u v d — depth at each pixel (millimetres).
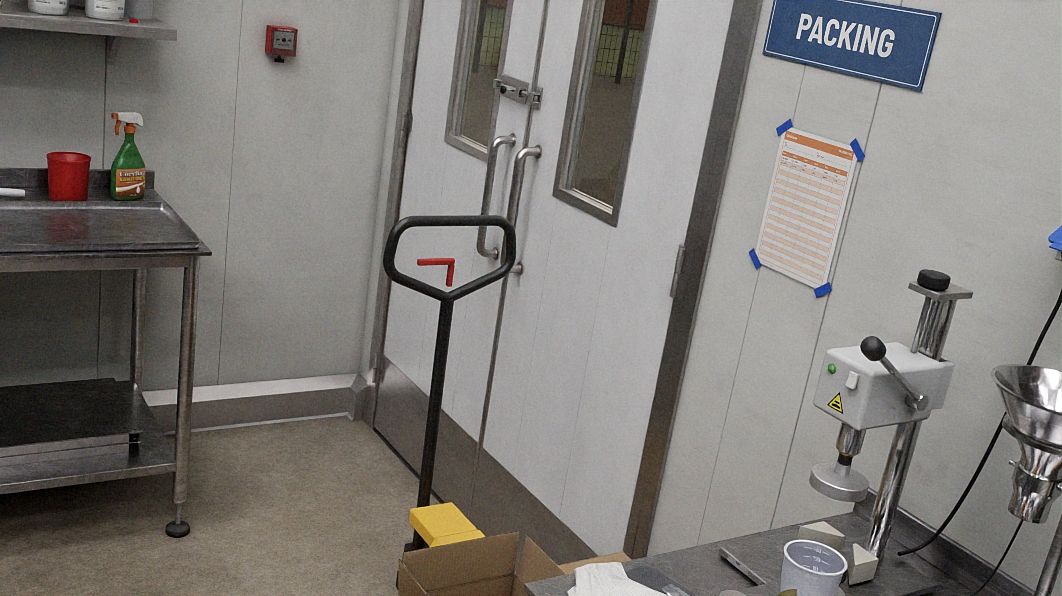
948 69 1915
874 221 2066
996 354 1858
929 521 1989
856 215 2103
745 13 2319
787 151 2245
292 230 3854
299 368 4061
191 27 3435
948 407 1944
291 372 4049
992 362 1865
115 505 3332
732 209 2395
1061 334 1757
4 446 2983
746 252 2364
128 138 3260
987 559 1890
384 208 3935
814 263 2195
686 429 2559
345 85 3771
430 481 2701
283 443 3878
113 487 3428
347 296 4062
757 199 2328
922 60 1955
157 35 3103
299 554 3229
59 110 3316
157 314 3701
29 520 3187
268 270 3859
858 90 2086
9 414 3159
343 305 4067
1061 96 1740
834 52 2127
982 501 1894
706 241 2454
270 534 3308
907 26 1979
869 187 2073
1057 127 1748
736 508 2425
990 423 1874
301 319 3995
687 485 2564
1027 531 1823
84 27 2996
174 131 3519
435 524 2606
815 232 2189
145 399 3754
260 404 3970
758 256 2329
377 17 3747
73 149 3376
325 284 3997
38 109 3284
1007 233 1831
